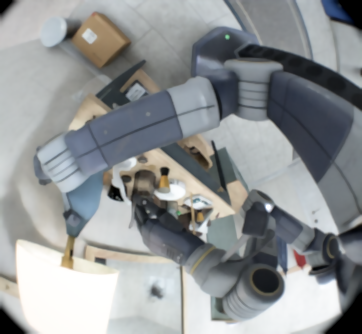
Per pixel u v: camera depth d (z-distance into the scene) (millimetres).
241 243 114
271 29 508
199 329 428
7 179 202
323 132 59
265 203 302
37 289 68
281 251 1152
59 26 377
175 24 595
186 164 573
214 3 450
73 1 289
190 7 491
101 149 125
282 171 1820
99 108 282
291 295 713
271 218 241
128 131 123
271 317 647
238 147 1489
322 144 62
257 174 1948
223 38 505
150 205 215
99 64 661
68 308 81
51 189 345
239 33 466
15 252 136
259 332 546
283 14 366
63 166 122
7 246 121
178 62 819
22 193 242
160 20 568
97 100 277
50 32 348
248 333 622
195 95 119
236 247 118
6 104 216
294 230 245
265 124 1219
